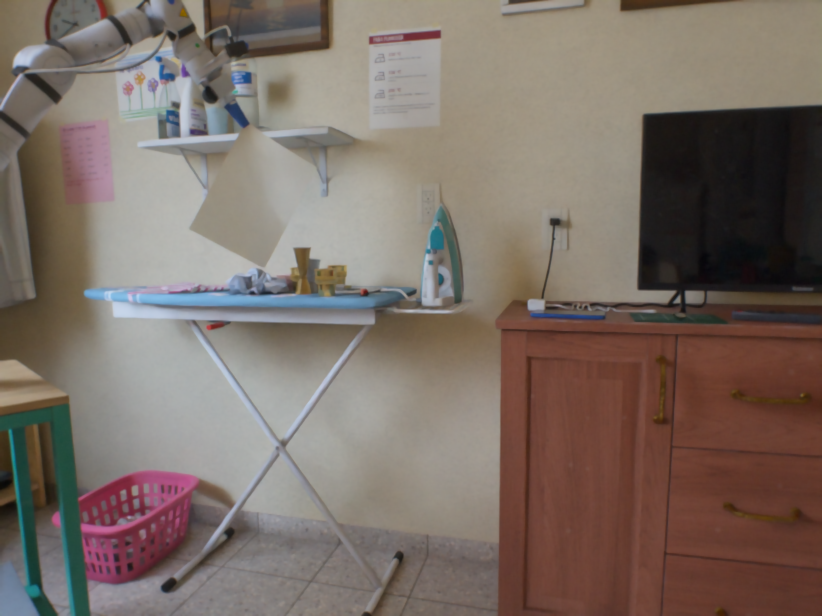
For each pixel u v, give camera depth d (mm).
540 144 1586
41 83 1099
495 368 1695
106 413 2103
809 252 1303
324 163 1755
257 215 1477
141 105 1906
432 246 1483
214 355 1663
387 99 1683
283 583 1677
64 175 2025
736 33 1426
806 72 1395
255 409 1654
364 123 1711
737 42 1428
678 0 1435
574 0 1500
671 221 1374
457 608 1553
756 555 1187
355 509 1875
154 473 2004
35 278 2117
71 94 1977
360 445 1842
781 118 1286
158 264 1963
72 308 2087
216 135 1635
